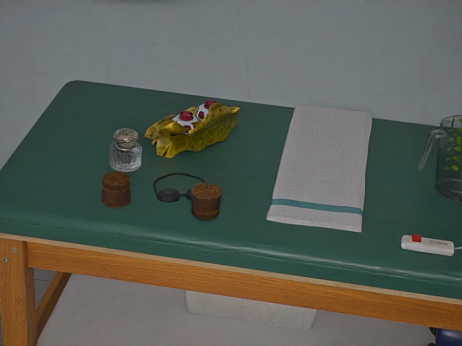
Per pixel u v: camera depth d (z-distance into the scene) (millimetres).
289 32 2669
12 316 2246
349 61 2683
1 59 2849
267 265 2044
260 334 2429
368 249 2045
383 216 2159
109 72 2815
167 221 2088
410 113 2730
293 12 2640
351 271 2016
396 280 2012
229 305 2443
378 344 2425
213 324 2451
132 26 2734
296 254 2027
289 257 2028
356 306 2107
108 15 2729
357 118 2551
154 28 2726
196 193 2085
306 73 2720
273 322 2452
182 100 2603
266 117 2542
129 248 2078
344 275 2026
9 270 2182
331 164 2330
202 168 2292
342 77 2709
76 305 2481
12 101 2912
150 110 2535
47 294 2512
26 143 2347
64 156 2296
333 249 2038
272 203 2164
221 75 2764
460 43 2609
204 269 2123
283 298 2127
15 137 2972
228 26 2689
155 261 2133
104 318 2443
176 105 2569
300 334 2439
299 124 2502
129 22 2729
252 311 2442
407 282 2010
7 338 2282
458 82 2663
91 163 2277
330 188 2232
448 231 2122
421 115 2728
